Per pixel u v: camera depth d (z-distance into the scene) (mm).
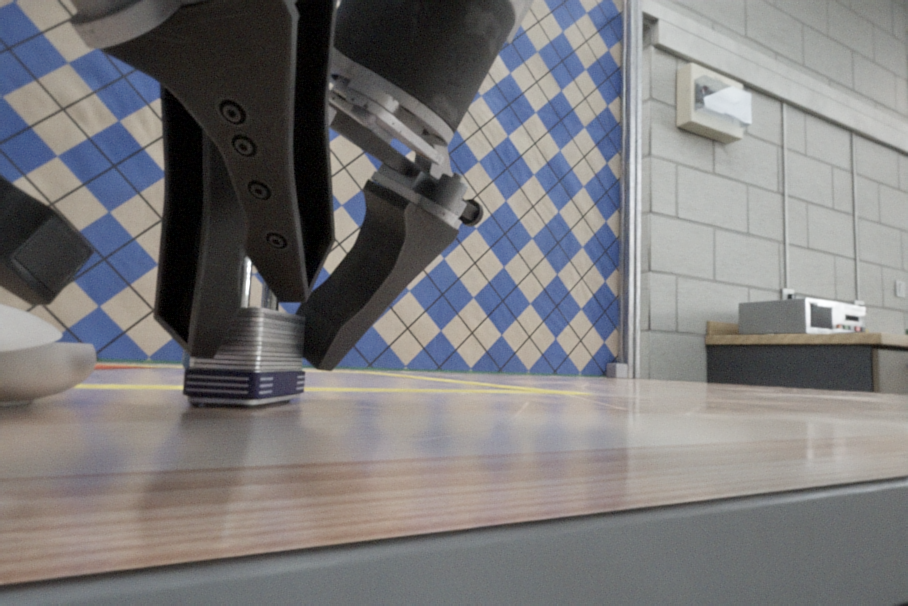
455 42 183
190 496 74
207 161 154
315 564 56
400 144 914
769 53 2634
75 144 698
